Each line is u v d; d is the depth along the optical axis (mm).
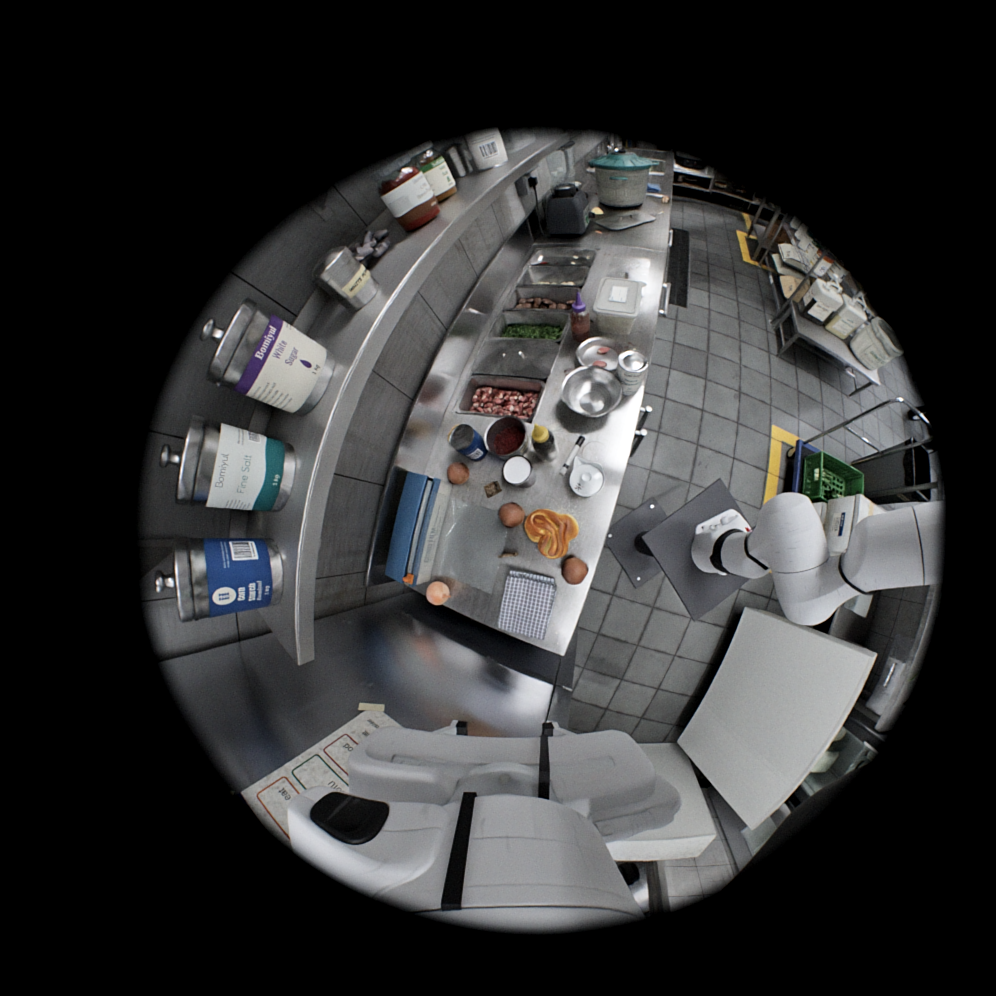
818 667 608
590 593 1477
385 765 74
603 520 634
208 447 112
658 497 1400
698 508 616
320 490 230
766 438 1221
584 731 1443
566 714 475
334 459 237
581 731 1447
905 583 101
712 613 1295
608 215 637
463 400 759
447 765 97
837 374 1001
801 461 1022
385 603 700
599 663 1446
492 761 105
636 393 619
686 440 1362
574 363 662
